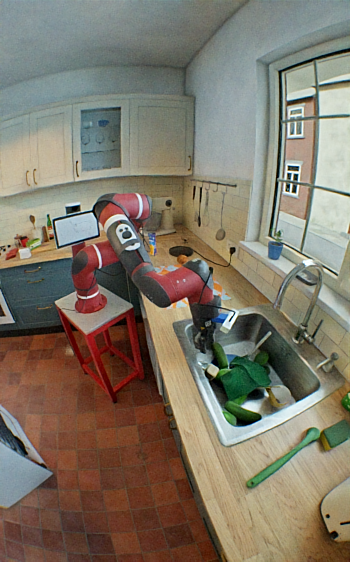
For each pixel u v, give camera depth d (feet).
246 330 3.153
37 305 5.634
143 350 6.151
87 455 3.211
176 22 2.229
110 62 3.925
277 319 2.845
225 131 3.707
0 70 2.216
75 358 5.652
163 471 3.098
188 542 1.711
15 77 2.959
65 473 2.716
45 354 5.622
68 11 1.198
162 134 5.080
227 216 4.332
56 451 3.117
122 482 2.798
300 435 1.360
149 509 2.333
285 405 2.170
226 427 1.530
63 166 4.744
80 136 4.461
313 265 1.794
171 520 2.144
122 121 4.573
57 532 1.454
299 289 2.492
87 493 2.438
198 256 4.859
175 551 1.530
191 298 2.037
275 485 1.002
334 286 2.296
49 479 2.480
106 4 1.312
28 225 6.013
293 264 2.998
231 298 3.339
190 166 5.627
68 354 5.757
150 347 4.763
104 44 2.860
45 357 5.516
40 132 4.003
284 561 0.376
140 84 4.785
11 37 1.209
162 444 3.654
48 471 2.506
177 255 4.769
